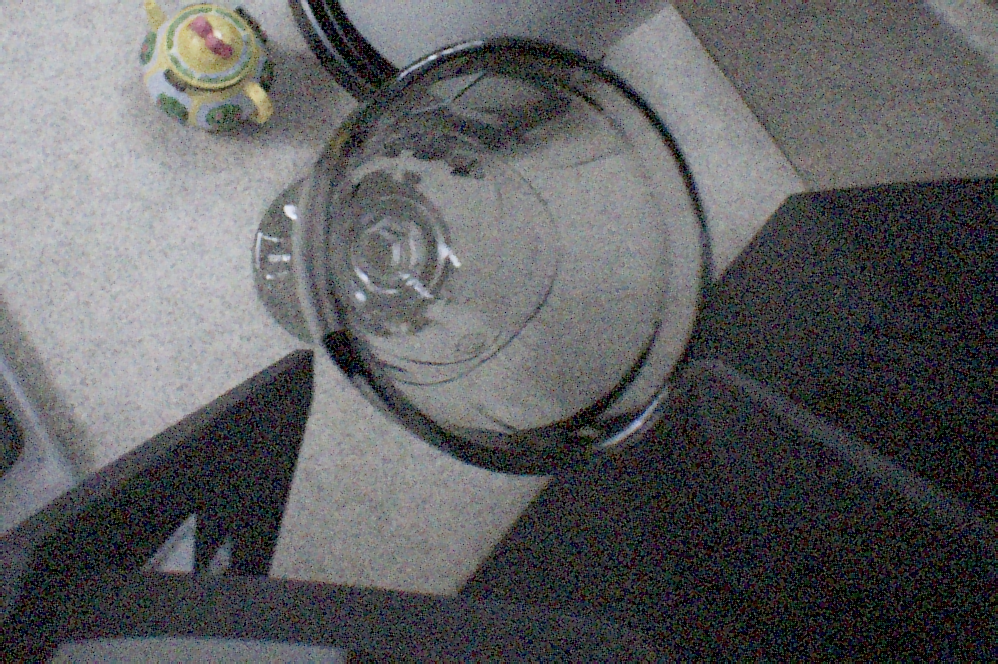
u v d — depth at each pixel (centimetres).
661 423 23.7
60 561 5.4
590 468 24.1
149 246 23.8
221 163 25.3
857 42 28.9
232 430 8.7
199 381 23.2
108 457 21.8
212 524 8.0
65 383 21.9
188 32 21.0
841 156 32.8
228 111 22.9
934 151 29.6
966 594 6.1
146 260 23.6
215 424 8.2
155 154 24.6
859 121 31.0
